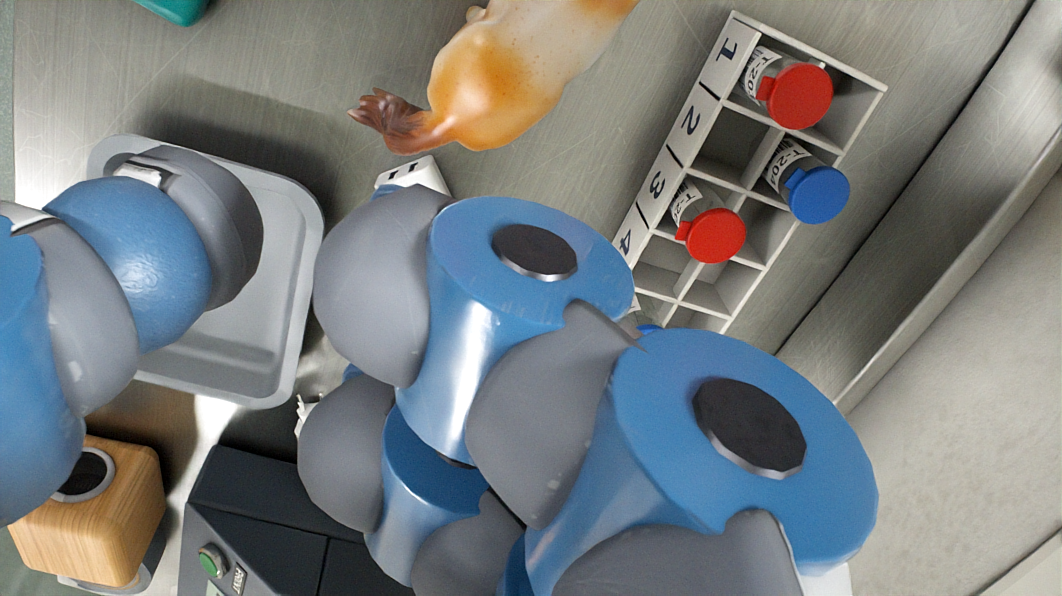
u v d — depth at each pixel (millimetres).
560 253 59
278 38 340
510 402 51
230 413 509
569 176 393
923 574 337
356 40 342
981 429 332
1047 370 303
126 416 510
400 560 79
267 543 467
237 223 81
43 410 59
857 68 355
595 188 398
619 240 408
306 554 473
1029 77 321
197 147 375
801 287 447
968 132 358
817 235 422
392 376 61
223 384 457
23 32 328
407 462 73
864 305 406
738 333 471
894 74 356
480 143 262
